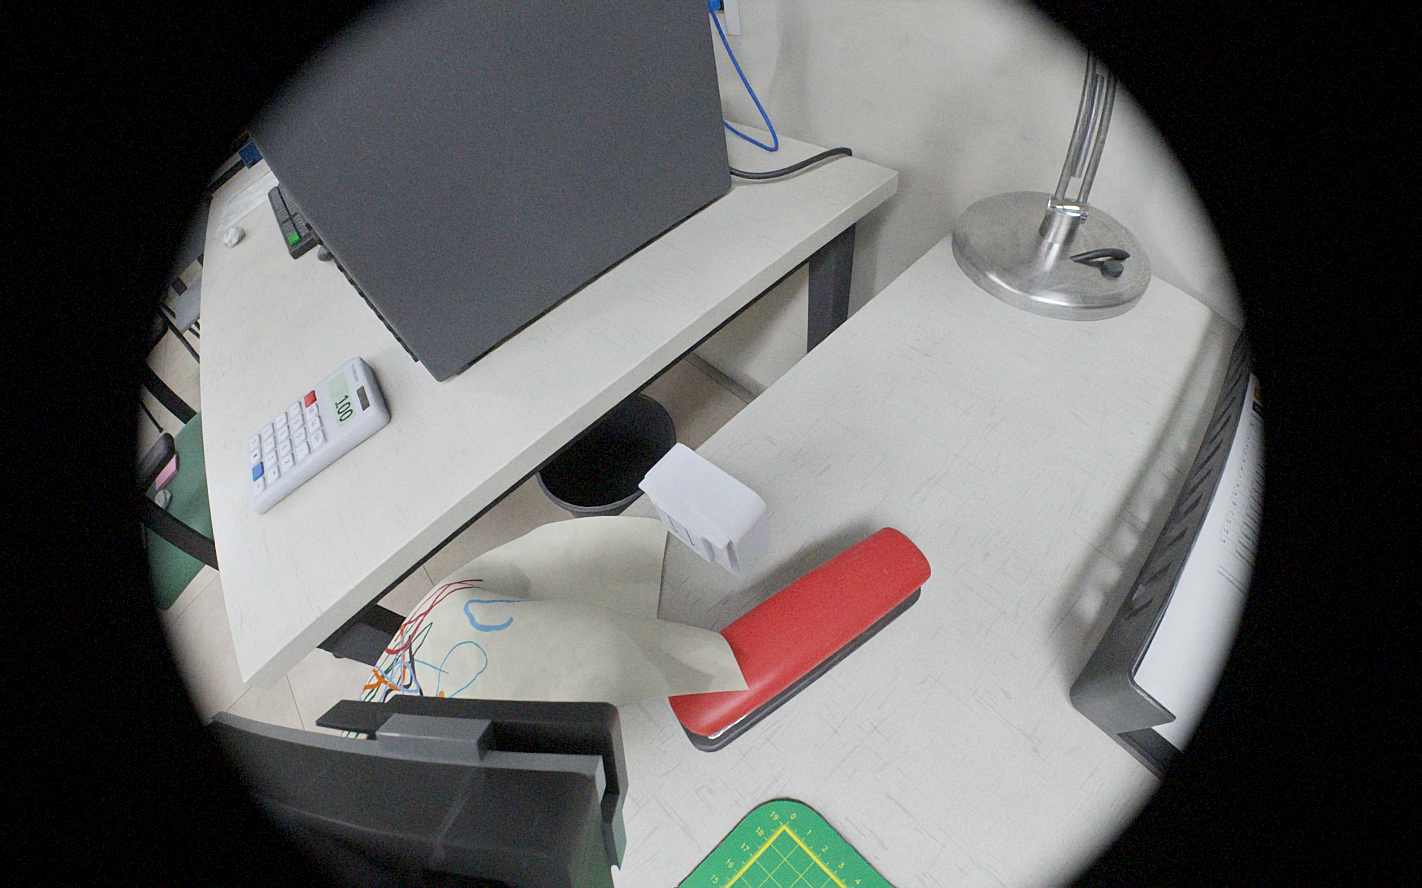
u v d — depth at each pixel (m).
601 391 0.391
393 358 0.462
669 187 0.457
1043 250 0.369
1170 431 0.289
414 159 0.302
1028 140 0.446
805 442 0.332
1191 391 0.301
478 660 0.222
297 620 0.319
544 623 0.216
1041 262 0.363
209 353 0.561
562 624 0.211
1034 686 0.229
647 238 0.475
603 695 0.173
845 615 0.215
